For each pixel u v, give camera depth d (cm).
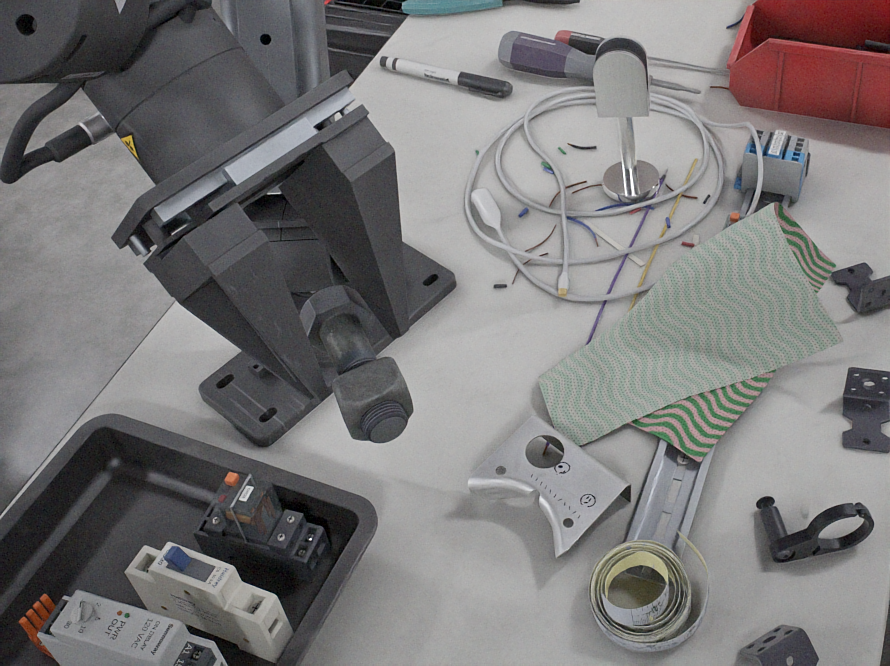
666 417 73.9
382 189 46.7
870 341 79.1
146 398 77.8
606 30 109.7
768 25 105.5
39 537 68.6
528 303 83.1
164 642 54.1
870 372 73.2
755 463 72.0
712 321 77.0
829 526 68.4
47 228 220.8
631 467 72.1
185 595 61.0
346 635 64.4
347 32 216.0
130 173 232.4
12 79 36.2
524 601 65.5
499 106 101.2
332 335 49.4
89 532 69.6
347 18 217.7
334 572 63.6
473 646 63.6
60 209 224.8
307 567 65.3
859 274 83.6
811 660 60.4
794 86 96.7
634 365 77.7
